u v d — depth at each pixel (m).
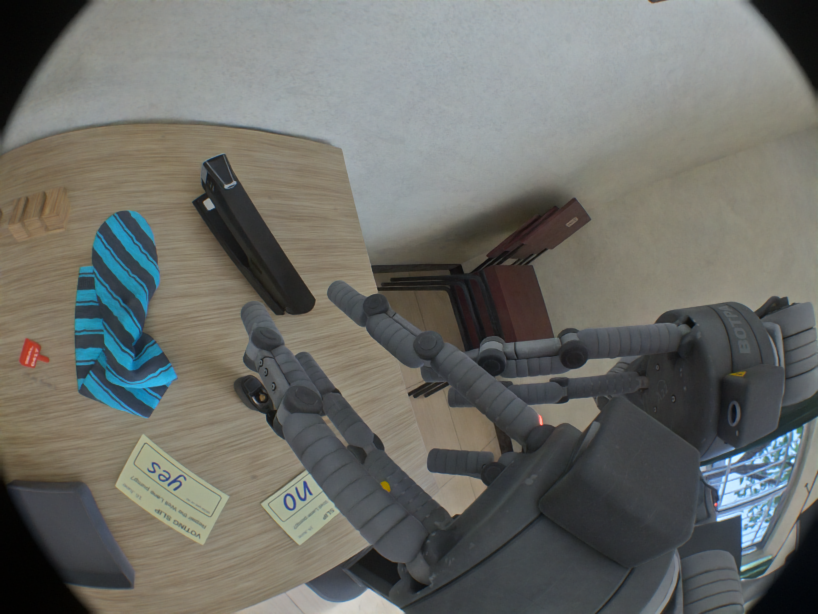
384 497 0.068
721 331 0.085
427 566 0.052
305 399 0.091
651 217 1.019
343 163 0.409
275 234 0.300
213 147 0.252
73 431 0.085
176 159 0.214
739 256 0.704
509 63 0.305
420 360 0.136
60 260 0.101
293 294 0.254
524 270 1.163
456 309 1.048
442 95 0.365
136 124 0.167
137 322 0.155
